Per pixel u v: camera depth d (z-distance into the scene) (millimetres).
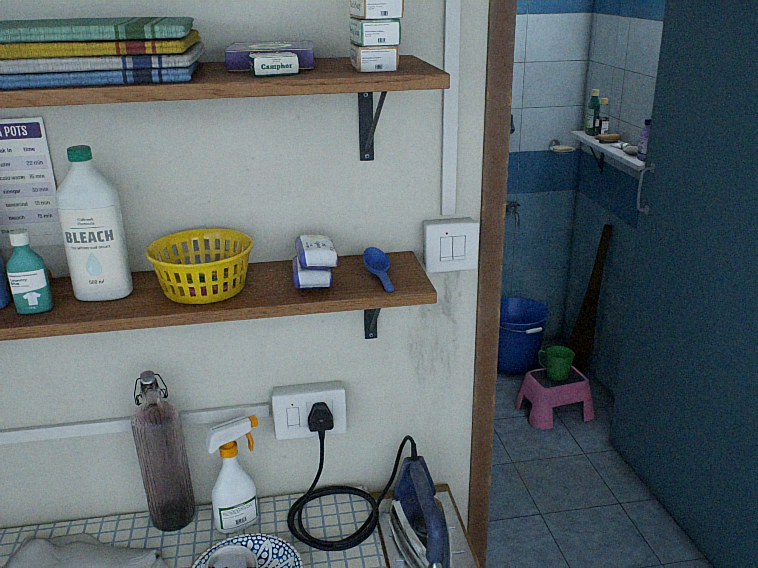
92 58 906
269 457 1444
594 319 3318
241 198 1232
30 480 1375
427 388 1443
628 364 2756
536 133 3346
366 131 1217
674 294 2415
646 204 2530
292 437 1381
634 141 2907
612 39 3016
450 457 1519
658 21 2663
